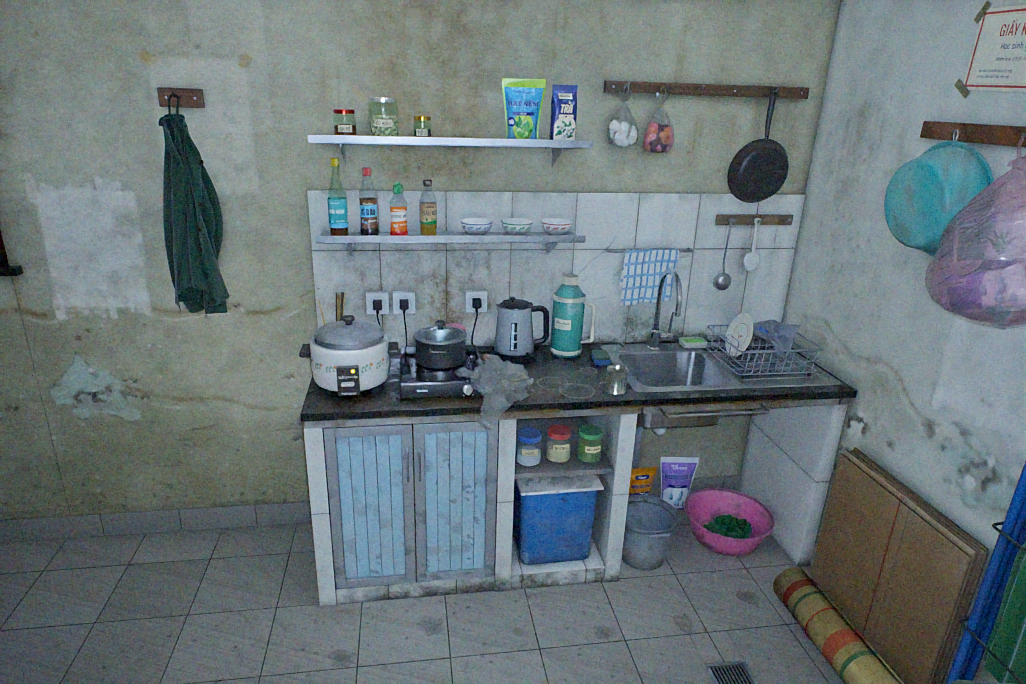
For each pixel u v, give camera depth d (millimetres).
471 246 2517
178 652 2179
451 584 2449
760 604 2467
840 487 2354
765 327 2682
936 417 2024
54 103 2148
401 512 2306
